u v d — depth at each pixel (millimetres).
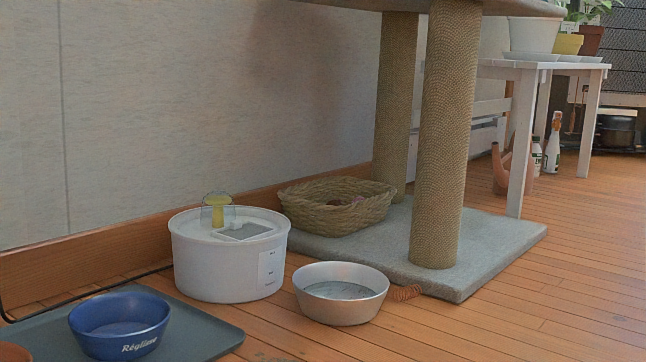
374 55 1580
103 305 829
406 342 845
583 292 1049
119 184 1004
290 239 1180
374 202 1247
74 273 949
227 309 920
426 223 1035
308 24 1334
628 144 2457
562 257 1227
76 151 927
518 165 1435
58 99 887
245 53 1191
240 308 926
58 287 929
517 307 976
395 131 1423
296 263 1126
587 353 832
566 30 1706
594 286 1079
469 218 1374
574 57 1711
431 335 869
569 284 1083
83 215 958
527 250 1261
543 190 1820
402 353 813
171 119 1070
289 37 1290
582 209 1618
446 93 976
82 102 921
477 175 1990
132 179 1024
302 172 1416
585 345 856
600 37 1900
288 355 794
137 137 1017
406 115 1424
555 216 1535
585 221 1502
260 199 1290
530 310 967
